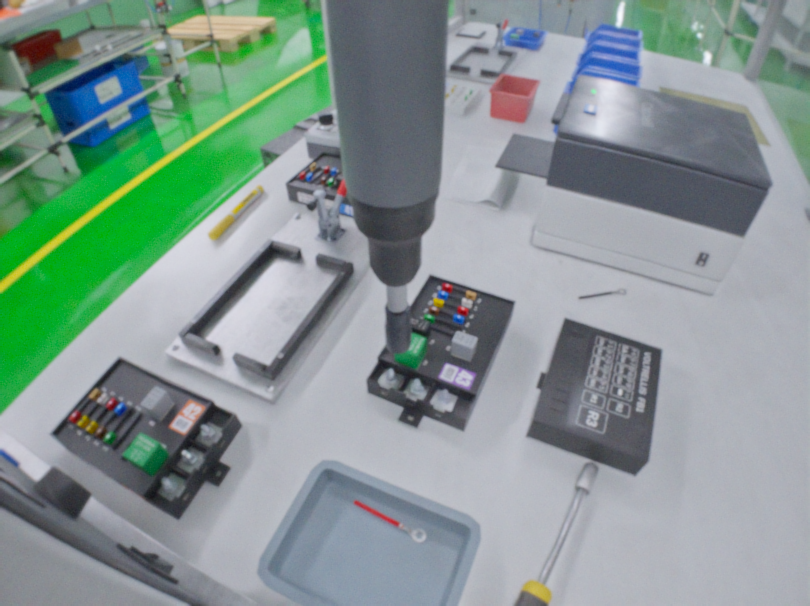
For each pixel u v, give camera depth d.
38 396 0.480
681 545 0.369
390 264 0.227
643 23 5.411
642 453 0.397
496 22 2.523
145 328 0.553
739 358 0.511
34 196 2.634
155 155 2.915
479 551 0.376
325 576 0.360
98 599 0.149
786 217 0.717
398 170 0.180
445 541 0.380
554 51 1.289
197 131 3.139
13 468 0.234
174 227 2.346
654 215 0.540
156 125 3.251
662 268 0.584
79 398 0.480
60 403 0.475
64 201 2.572
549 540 0.381
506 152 0.666
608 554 0.369
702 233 0.527
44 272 2.120
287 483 0.420
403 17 0.139
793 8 4.364
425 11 0.141
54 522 0.137
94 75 3.206
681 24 5.562
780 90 3.975
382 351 0.486
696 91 1.113
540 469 0.427
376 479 0.398
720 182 0.477
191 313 0.571
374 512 0.394
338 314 0.568
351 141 0.177
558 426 0.420
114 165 2.850
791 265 0.629
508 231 0.680
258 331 0.534
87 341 0.538
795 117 3.503
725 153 0.490
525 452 0.440
